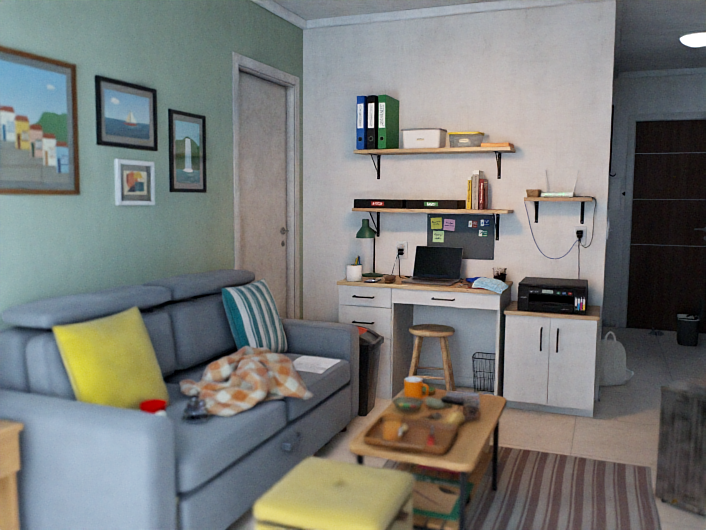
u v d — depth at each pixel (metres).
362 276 4.458
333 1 4.162
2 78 2.369
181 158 3.389
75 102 2.688
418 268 4.319
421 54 4.355
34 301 2.422
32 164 2.512
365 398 3.803
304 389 2.756
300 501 1.840
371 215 4.426
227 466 2.371
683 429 2.648
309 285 4.817
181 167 3.392
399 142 4.466
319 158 4.695
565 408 3.893
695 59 5.745
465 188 4.329
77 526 2.045
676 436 2.674
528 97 4.129
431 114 4.367
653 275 6.425
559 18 4.019
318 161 4.700
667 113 6.237
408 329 4.440
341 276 4.716
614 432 3.586
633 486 2.888
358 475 2.009
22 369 2.317
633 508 2.680
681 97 6.191
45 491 2.087
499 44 4.165
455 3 4.183
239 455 2.377
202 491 2.182
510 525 2.536
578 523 2.554
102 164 2.870
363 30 4.488
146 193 3.144
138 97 3.059
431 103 4.361
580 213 4.078
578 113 4.029
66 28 2.646
